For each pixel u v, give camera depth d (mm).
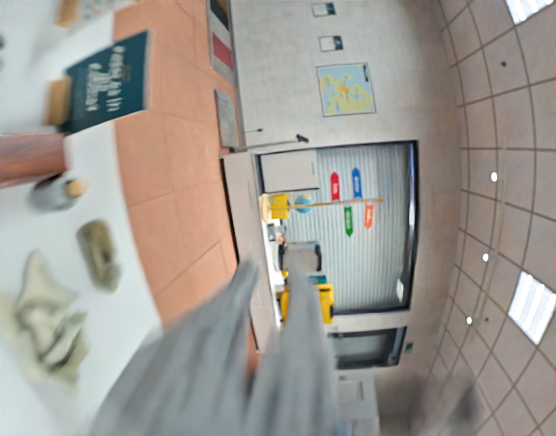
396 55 2438
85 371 193
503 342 1497
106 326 252
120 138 1083
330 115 2821
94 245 257
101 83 193
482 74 1690
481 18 1325
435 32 2200
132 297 317
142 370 51
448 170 2642
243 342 101
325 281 3014
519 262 1472
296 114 2907
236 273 105
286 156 2358
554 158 974
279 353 51
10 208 143
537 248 1228
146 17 1156
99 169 277
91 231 228
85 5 170
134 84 192
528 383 916
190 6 1713
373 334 3431
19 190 155
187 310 1578
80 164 243
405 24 2279
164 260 1411
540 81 921
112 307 272
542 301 1077
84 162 250
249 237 2502
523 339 1201
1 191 132
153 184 1367
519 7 792
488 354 1705
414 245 3035
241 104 3001
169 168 1546
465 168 2482
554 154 967
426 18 2171
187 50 1746
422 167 2721
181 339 66
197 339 68
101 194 280
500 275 1771
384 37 2405
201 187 1997
